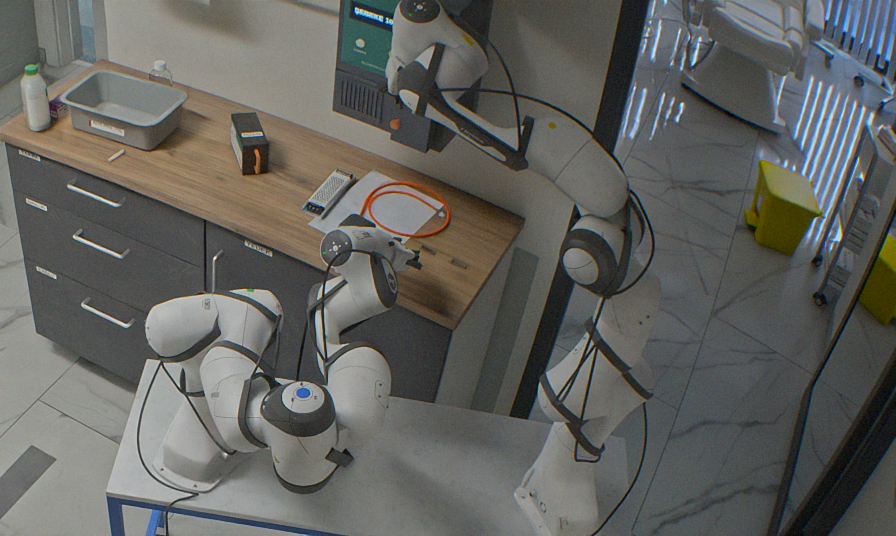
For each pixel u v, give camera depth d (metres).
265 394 1.699
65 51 4.376
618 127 1.953
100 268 2.773
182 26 2.531
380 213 2.317
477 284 2.166
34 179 2.660
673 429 3.039
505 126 2.156
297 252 2.252
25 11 4.194
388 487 2.053
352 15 1.970
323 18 2.248
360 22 1.974
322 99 2.443
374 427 1.661
